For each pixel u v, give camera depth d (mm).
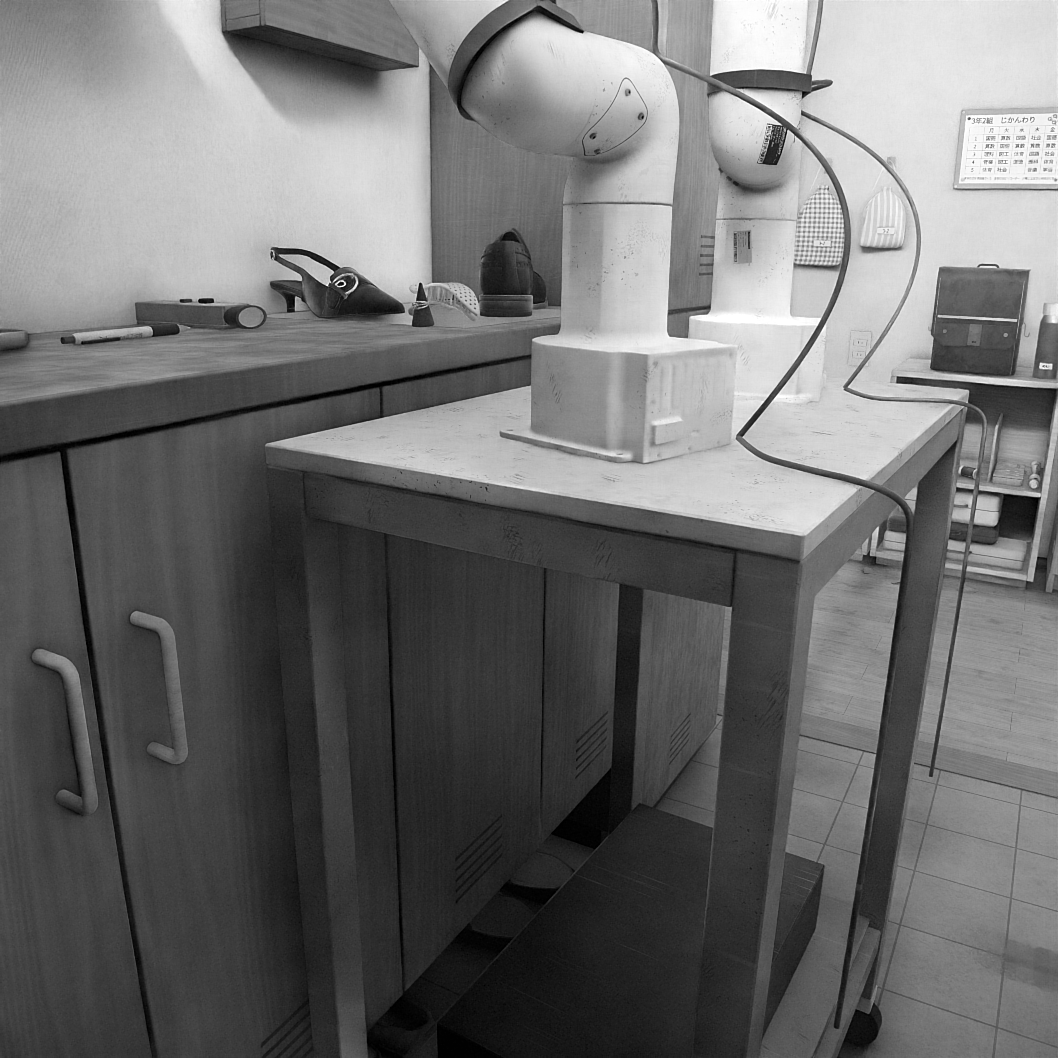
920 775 1920
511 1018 902
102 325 1030
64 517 578
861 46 3214
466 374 958
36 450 566
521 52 549
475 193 1475
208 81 1101
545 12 550
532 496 570
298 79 1228
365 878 933
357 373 794
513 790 1200
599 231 645
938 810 1797
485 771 1125
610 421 639
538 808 1277
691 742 1887
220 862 746
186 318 1013
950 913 1508
